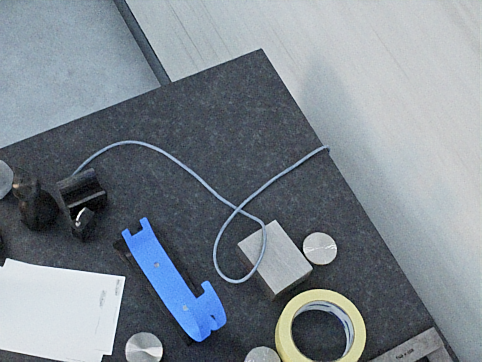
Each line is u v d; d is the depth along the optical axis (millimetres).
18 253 988
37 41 2188
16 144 1053
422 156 1037
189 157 1070
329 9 1107
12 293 964
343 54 1124
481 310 1060
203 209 1038
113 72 2168
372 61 1056
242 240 1025
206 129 1091
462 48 864
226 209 1042
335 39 1127
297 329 980
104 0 2271
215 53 1641
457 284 1092
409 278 1225
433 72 934
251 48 1442
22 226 1004
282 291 974
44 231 1004
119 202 1031
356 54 1089
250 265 983
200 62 1761
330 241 1021
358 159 1219
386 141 1112
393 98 1045
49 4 2246
